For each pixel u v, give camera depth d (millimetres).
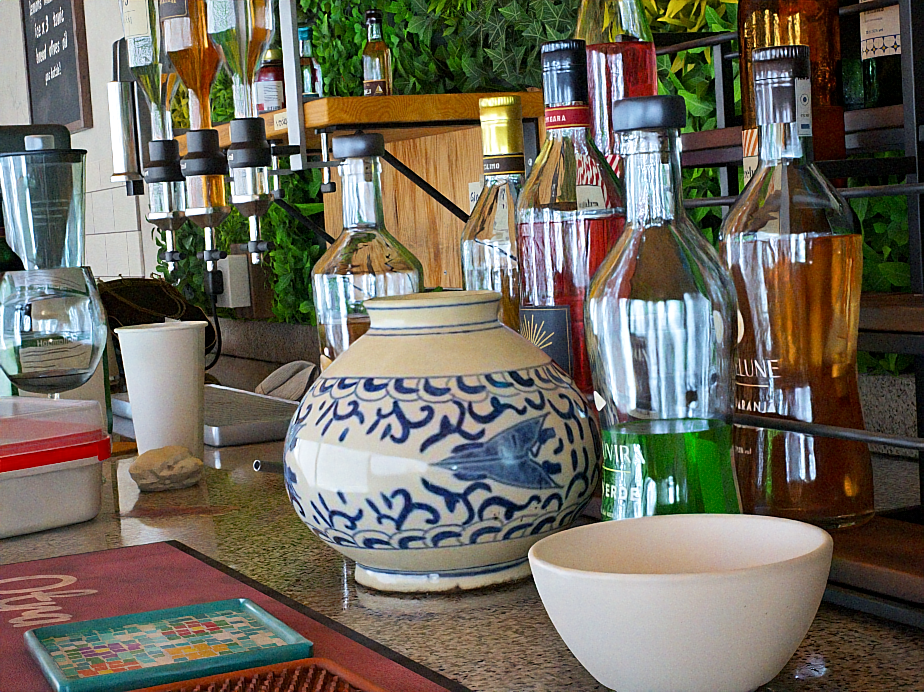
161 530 1272
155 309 2846
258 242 1825
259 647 857
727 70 1450
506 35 1910
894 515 1095
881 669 779
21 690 827
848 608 898
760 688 761
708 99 1584
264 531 1240
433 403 958
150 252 3554
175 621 927
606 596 710
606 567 819
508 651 854
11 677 853
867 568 871
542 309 1183
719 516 826
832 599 887
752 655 718
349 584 1038
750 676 727
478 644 872
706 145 1324
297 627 921
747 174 1126
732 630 707
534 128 1914
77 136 4068
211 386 2233
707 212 1600
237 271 2687
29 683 839
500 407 962
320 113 1791
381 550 976
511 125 1286
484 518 954
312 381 2096
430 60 2087
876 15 1145
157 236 3492
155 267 3529
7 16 4712
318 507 982
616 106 887
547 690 780
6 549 1234
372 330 1025
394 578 1001
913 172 1090
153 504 1399
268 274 2701
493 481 950
